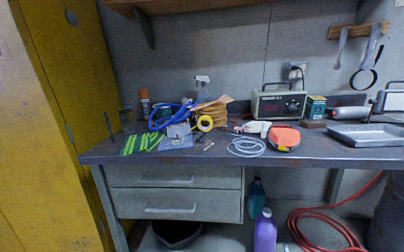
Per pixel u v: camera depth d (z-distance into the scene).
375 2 0.800
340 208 1.357
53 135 0.769
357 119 0.885
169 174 0.687
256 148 0.642
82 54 0.885
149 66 1.106
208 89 1.119
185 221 1.185
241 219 0.740
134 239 1.293
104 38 1.055
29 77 0.677
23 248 1.112
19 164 0.852
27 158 0.833
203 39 1.013
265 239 0.855
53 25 0.743
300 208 1.241
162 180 0.654
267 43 0.989
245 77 1.067
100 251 1.048
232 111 1.136
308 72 1.023
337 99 1.044
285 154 0.591
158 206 0.760
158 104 1.104
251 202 1.132
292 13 0.928
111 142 0.779
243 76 1.066
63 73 0.779
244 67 1.046
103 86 1.027
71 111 0.812
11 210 0.985
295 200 1.327
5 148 0.823
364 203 1.316
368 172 1.221
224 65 1.053
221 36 0.998
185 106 0.826
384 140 0.591
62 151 0.797
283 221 1.162
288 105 0.871
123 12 0.929
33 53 0.662
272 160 0.584
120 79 1.160
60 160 0.818
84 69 0.894
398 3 0.869
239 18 0.958
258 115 0.907
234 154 0.606
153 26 1.018
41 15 0.696
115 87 1.141
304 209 1.239
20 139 0.795
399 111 0.725
